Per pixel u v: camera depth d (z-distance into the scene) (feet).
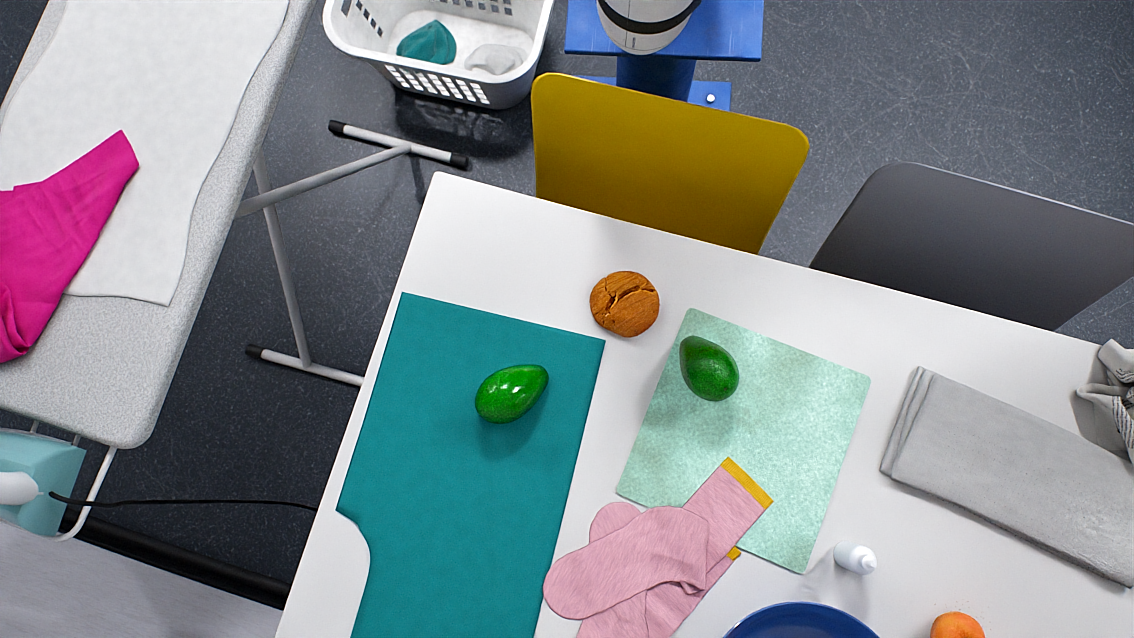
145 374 2.946
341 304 5.959
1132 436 3.054
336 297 5.972
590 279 3.435
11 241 3.047
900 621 3.102
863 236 3.678
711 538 3.168
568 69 6.241
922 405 3.186
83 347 2.979
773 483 3.216
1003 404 3.171
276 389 5.856
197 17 3.224
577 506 3.249
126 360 2.960
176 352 2.992
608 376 3.347
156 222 3.058
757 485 3.210
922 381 3.224
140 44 3.216
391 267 5.997
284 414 5.817
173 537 5.683
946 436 3.161
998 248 3.446
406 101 6.257
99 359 2.966
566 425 3.304
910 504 3.186
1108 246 3.199
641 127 3.445
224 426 5.822
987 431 3.155
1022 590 3.099
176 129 3.131
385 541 3.250
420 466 3.305
